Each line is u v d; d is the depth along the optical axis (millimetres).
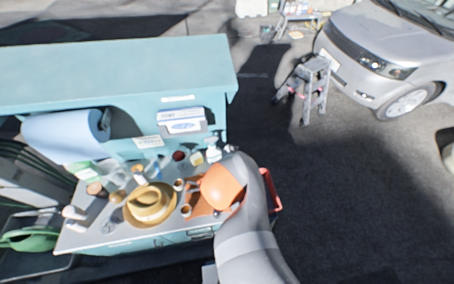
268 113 2774
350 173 2163
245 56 3821
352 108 2869
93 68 557
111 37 4282
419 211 1901
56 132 670
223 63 595
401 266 1605
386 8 2554
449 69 2010
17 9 5308
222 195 439
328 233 1761
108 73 552
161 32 4486
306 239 1726
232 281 307
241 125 2615
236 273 306
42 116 683
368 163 2251
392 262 1623
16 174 1074
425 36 2074
